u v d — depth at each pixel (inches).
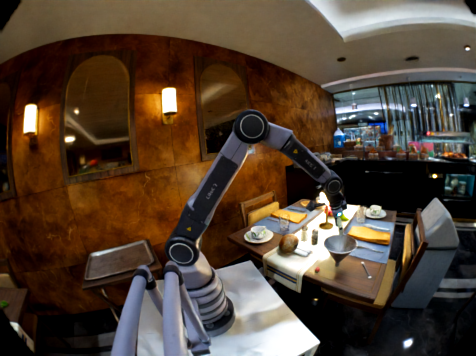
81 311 25.49
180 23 40.05
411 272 15.89
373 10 33.16
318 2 38.54
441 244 18.57
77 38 24.50
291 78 90.99
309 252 28.91
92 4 16.26
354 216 40.55
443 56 28.25
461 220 38.38
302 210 51.68
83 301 27.48
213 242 61.52
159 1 27.27
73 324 19.85
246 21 44.25
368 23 42.84
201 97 55.25
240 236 40.61
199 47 53.87
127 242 41.64
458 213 40.62
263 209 53.81
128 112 40.46
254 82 72.18
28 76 14.99
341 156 117.68
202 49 54.76
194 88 54.47
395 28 32.42
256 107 73.30
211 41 54.83
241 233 42.14
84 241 32.53
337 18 45.97
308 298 42.92
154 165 47.65
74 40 23.98
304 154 16.43
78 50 26.34
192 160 55.71
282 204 87.15
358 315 30.55
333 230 36.15
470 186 34.79
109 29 29.84
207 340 8.81
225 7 36.03
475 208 28.11
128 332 2.78
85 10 16.61
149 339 12.84
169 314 3.97
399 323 19.44
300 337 13.52
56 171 27.68
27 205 19.62
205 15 38.61
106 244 37.18
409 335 13.02
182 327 3.64
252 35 53.39
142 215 45.24
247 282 26.22
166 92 43.90
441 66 37.34
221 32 49.63
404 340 12.69
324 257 27.28
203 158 57.35
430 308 15.63
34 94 18.89
